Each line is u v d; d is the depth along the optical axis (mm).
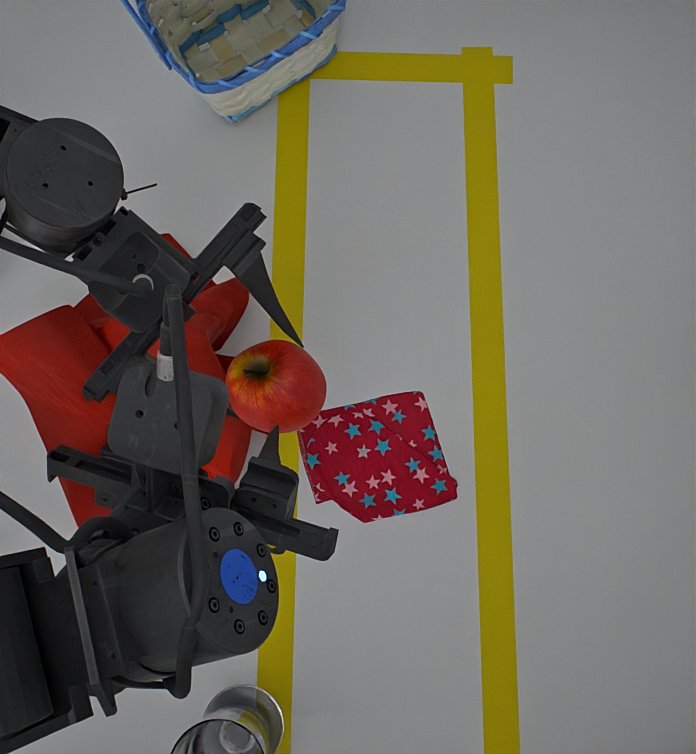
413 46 938
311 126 922
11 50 941
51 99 930
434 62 934
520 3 946
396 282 889
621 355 873
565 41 938
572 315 881
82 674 347
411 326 880
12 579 339
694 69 930
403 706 813
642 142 915
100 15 948
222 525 364
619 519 843
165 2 864
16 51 941
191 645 333
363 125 922
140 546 357
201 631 332
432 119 922
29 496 852
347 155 915
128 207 907
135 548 359
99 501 498
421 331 879
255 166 914
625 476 851
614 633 823
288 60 838
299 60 856
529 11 945
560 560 836
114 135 922
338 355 876
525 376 870
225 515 368
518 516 844
